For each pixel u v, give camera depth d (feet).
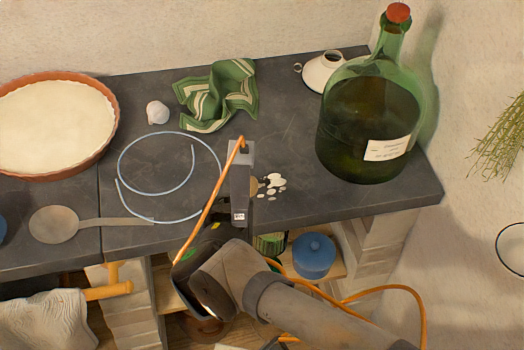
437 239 3.879
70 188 3.546
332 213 3.514
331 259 4.593
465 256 3.539
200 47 4.197
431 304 4.152
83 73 4.153
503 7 2.814
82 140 3.639
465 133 3.316
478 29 3.042
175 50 4.168
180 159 3.723
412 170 3.732
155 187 3.573
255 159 3.746
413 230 4.247
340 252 4.927
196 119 3.773
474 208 3.343
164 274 4.711
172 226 3.395
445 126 3.529
